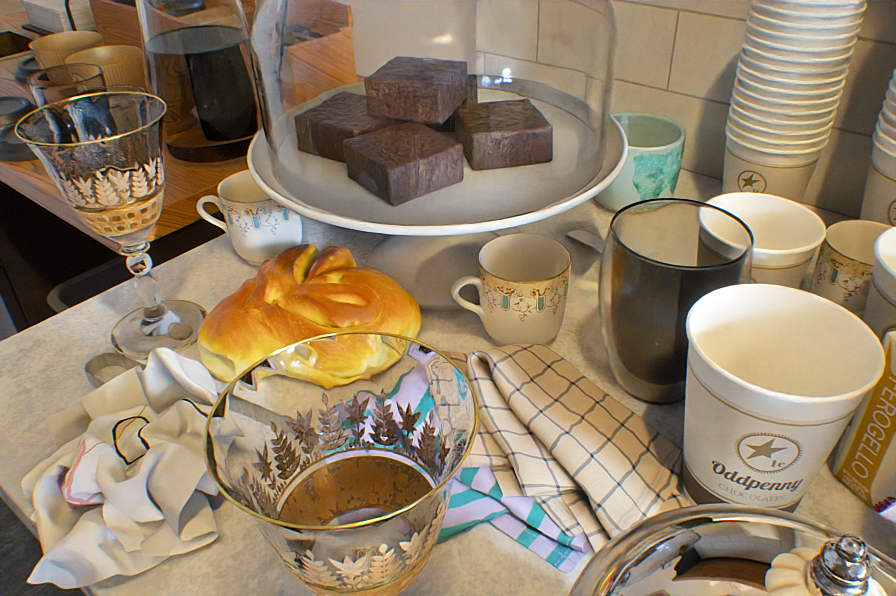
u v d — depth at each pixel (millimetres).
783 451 342
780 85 544
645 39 715
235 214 581
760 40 540
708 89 697
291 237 606
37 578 366
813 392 391
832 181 662
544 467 401
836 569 153
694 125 723
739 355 406
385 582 239
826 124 565
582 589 209
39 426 468
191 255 635
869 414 381
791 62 530
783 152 567
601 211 684
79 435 443
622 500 390
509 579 372
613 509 386
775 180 585
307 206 473
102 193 448
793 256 454
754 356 406
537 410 424
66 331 550
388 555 226
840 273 498
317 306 486
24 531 1525
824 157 657
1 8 1585
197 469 377
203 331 499
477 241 582
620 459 411
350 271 515
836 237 533
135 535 381
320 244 646
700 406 360
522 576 373
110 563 364
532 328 496
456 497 401
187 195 729
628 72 743
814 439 337
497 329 504
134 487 370
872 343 348
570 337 531
